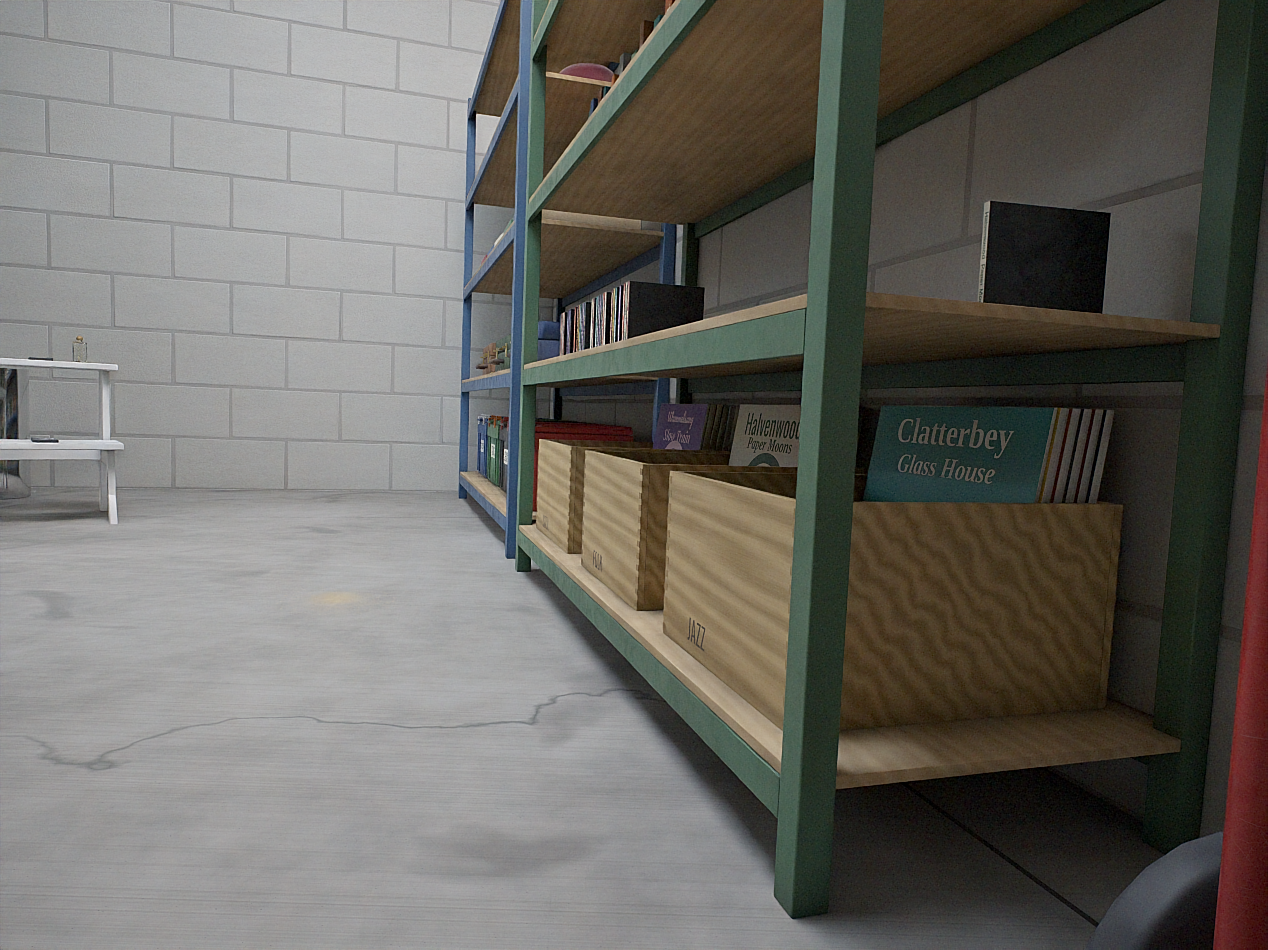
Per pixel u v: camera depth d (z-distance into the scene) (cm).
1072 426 86.6
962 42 106.5
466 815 84.1
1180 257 85.3
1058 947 66.6
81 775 89.4
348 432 376.4
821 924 68.4
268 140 356.5
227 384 360.1
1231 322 77.3
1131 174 91.1
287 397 367.6
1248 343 78.5
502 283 333.1
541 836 80.6
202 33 345.8
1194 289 79.8
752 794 91.4
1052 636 85.7
